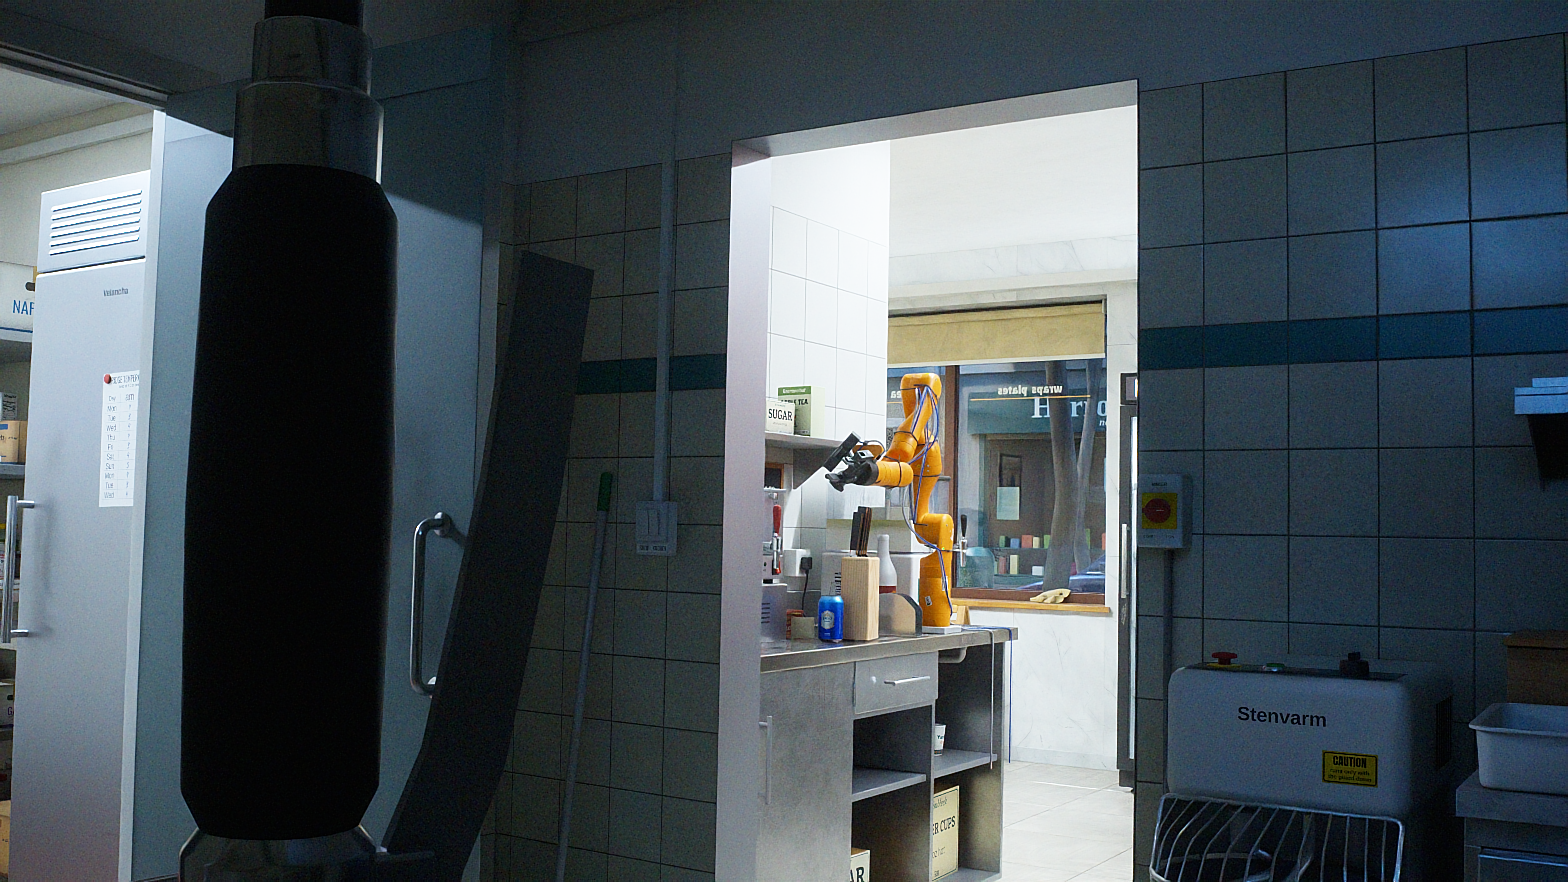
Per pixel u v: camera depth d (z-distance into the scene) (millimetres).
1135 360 7450
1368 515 2437
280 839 235
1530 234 2326
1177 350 2639
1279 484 2523
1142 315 2679
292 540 235
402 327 2384
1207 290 2615
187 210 2702
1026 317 7986
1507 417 2328
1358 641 2433
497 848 3468
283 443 236
